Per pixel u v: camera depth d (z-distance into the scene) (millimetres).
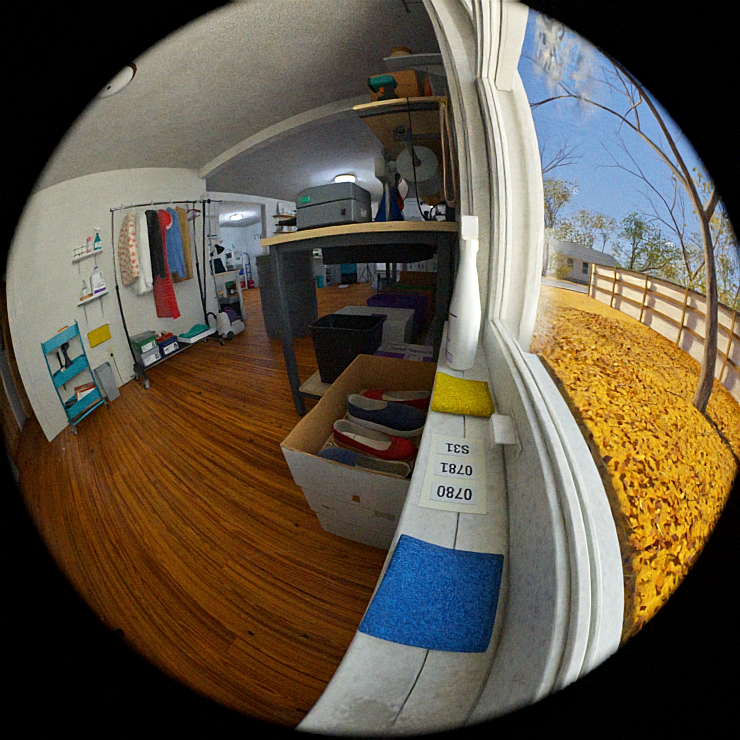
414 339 1593
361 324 1157
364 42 431
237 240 6374
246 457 900
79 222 549
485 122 289
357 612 369
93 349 1040
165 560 356
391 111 498
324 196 692
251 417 1164
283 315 956
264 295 2121
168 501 591
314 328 998
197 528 532
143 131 503
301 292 2168
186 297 2098
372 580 467
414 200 4845
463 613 78
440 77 554
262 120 1175
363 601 403
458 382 342
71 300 719
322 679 144
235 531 568
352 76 789
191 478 734
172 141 884
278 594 394
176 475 725
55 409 548
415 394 775
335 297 4225
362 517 485
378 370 829
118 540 300
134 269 1050
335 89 936
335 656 227
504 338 344
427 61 436
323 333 1006
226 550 490
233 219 4702
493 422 218
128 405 1128
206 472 784
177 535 472
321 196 695
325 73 722
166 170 1274
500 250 392
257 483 780
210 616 245
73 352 805
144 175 1047
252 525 605
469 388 327
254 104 902
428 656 56
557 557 67
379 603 92
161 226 1231
